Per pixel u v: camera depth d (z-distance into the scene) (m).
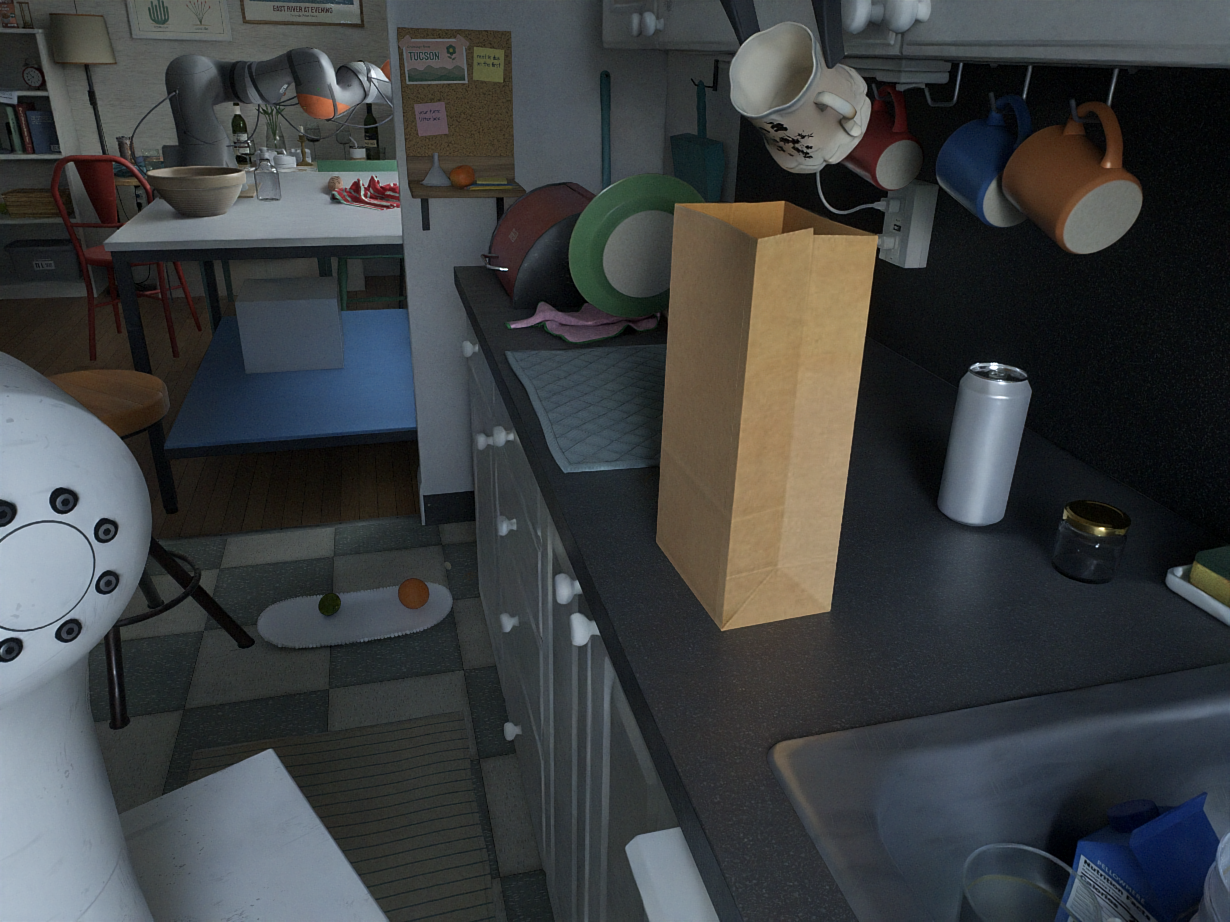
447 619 2.337
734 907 0.511
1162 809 0.626
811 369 0.679
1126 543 0.899
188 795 0.615
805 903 0.508
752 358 0.648
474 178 2.247
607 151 2.433
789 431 0.696
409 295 2.497
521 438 1.171
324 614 2.303
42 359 4.116
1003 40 0.696
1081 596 0.808
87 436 0.263
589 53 2.366
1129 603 0.800
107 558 0.265
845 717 0.652
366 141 4.904
